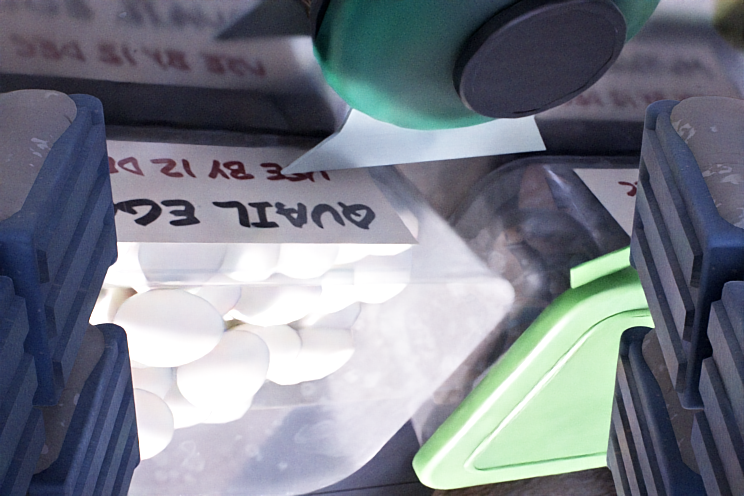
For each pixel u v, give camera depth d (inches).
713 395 4.72
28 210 4.98
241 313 18.10
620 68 19.77
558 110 20.02
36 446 4.86
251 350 17.15
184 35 16.09
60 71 15.82
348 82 15.72
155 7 15.59
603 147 21.22
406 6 14.88
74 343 5.36
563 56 15.53
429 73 15.57
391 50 15.29
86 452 5.73
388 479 113.17
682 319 5.16
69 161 5.35
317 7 15.26
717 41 20.13
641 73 20.06
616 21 15.37
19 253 4.89
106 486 5.97
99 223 5.72
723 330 4.60
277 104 17.65
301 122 18.10
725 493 4.63
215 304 17.34
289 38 16.78
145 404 17.43
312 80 17.54
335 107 18.12
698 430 4.93
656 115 5.72
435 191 20.48
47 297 5.08
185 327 15.93
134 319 15.85
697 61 20.34
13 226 4.89
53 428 5.69
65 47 15.56
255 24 16.38
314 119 18.15
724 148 5.39
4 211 4.93
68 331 5.31
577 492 112.18
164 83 16.60
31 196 5.06
